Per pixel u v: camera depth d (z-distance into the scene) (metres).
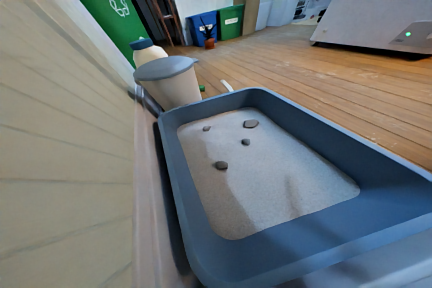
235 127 0.374
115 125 0.217
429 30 0.461
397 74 0.488
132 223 0.148
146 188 0.196
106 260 0.106
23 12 0.158
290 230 0.179
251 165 0.282
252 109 0.417
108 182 0.147
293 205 0.219
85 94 0.187
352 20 0.616
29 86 0.120
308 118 0.262
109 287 0.098
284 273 0.121
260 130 0.348
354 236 0.133
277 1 1.289
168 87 0.306
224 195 0.251
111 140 0.188
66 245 0.088
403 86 0.438
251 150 0.313
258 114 0.397
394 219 0.139
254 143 0.326
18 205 0.078
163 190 0.231
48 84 0.139
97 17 0.747
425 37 0.474
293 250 0.140
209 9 1.274
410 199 0.159
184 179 0.237
